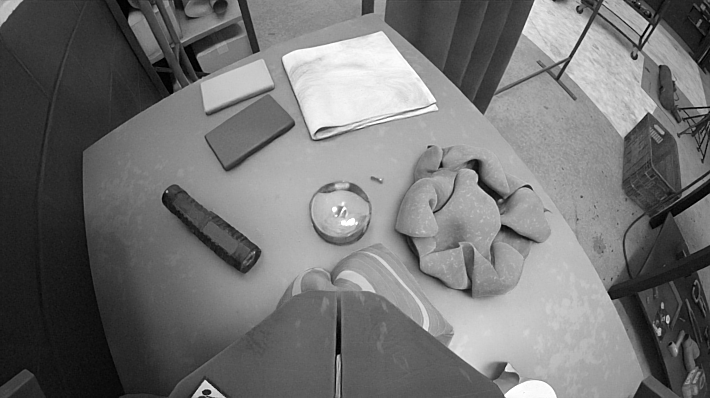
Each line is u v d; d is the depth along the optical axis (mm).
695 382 436
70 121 389
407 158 371
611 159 1378
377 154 375
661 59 2018
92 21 574
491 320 280
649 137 1096
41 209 254
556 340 259
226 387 52
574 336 257
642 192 1152
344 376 58
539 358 253
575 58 1802
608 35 2058
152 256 325
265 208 349
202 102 430
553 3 2226
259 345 70
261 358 64
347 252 323
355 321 84
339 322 94
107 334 278
